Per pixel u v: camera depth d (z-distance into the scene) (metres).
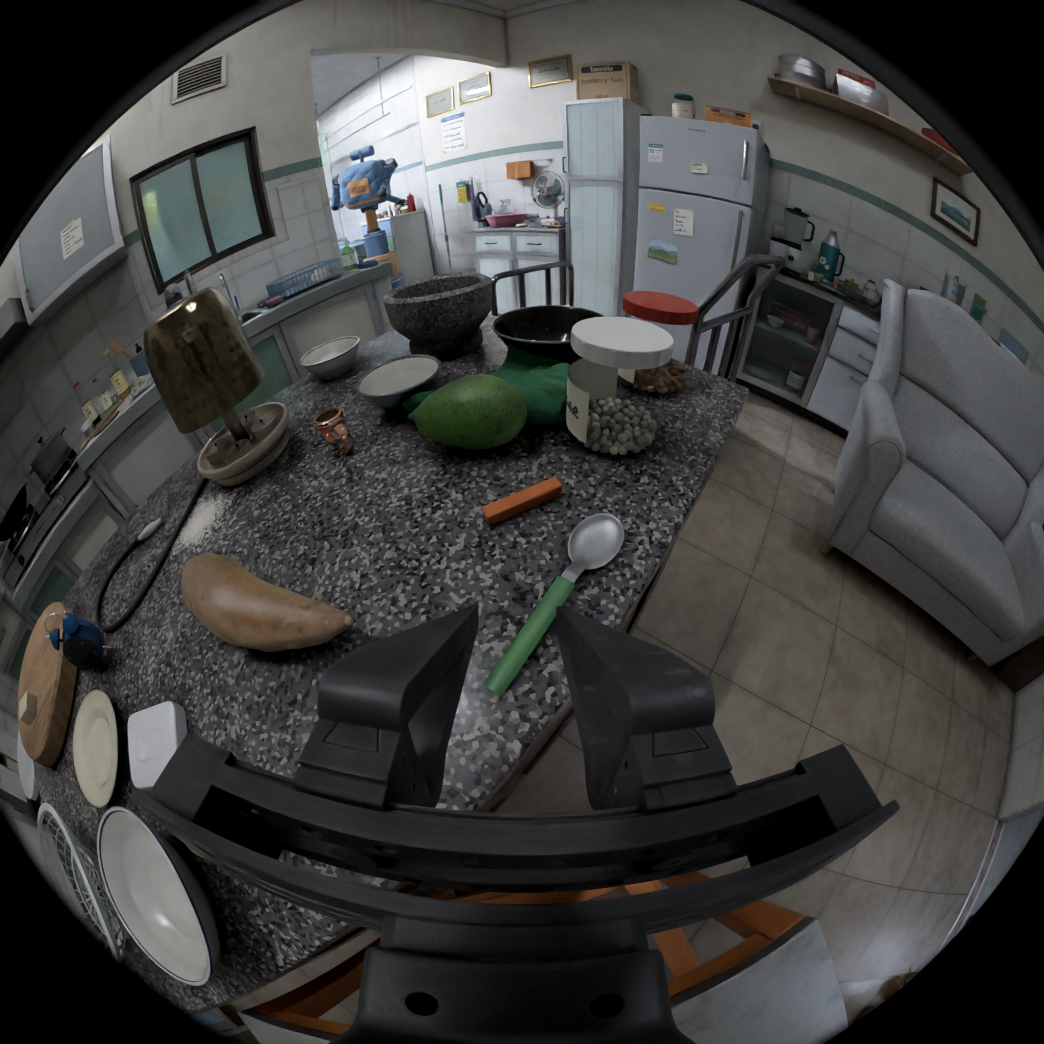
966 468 0.761
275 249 1.216
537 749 0.615
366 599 0.239
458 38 0.732
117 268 0.552
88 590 0.240
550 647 0.214
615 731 0.096
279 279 1.234
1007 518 0.618
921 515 0.744
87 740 0.121
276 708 0.186
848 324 1.204
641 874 0.052
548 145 1.688
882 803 0.538
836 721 0.772
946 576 0.683
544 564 0.252
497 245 2.216
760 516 1.312
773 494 1.387
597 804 0.081
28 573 0.410
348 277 1.217
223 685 0.192
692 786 0.052
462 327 0.432
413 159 2.237
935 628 0.865
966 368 0.613
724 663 0.961
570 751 0.845
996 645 0.523
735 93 0.734
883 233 0.867
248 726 0.175
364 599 0.239
